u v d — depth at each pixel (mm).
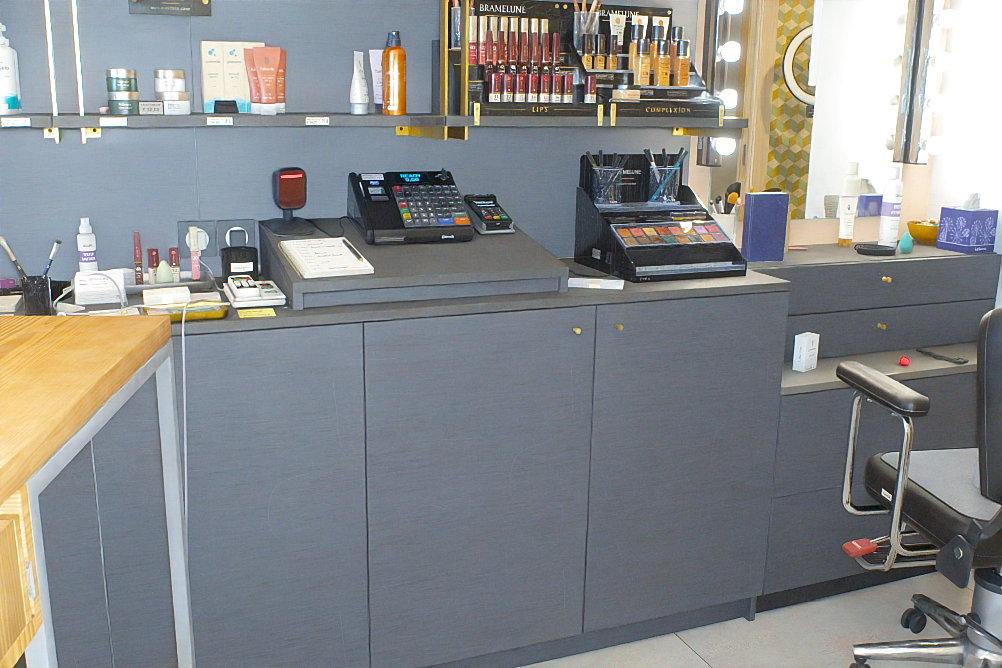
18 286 2023
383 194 2210
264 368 1866
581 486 2202
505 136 2430
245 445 1886
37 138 2036
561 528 2207
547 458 2151
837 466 2485
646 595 2345
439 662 2167
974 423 2644
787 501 2447
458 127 2146
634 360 2178
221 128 2172
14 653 895
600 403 2170
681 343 2215
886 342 2688
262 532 1940
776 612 2567
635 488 2260
